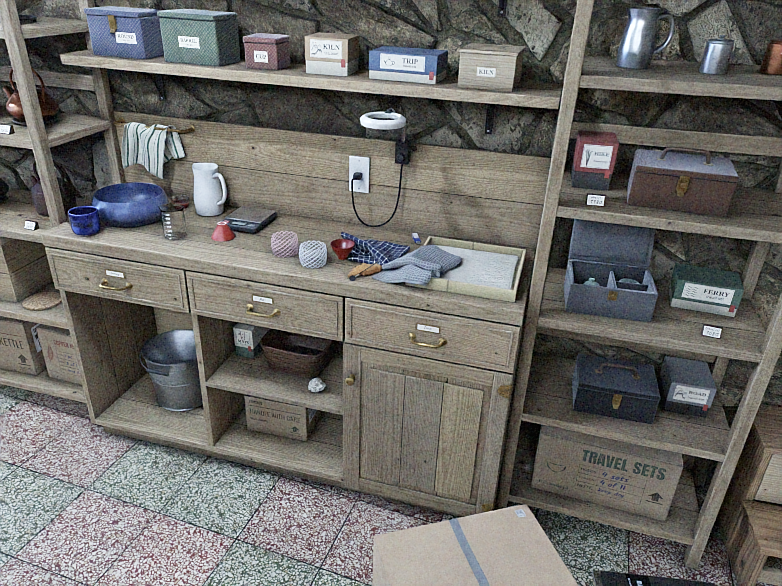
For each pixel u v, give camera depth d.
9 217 2.300
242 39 2.048
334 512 2.160
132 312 2.523
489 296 1.734
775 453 1.869
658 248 1.981
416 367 1.854
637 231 1.851
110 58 1.966
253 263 1.888
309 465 2.225
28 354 2.553
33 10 2.201
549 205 1.619
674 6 1.671
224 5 2.006
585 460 2.007
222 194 2.221
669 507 1.986
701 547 1.967
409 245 2.044
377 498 2.221
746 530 1.950
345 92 2.031
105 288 2.011
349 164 2.095
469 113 1.945
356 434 2.040
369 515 2.153
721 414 1.964
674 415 1.951
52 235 2.026
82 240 2.000
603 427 1.888
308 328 1.904
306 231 2.122
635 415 1.905
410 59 1.756
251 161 2.201
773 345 1.621
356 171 2.097
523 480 2.155
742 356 1.658
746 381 2.086
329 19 1.959
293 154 2.144
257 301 1.910
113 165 2.347
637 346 2.092
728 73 1.531
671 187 1.584
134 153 2.256
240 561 1.978
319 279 1.813
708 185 1.555
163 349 2.535
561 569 1.624
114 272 2.019
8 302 2.439
